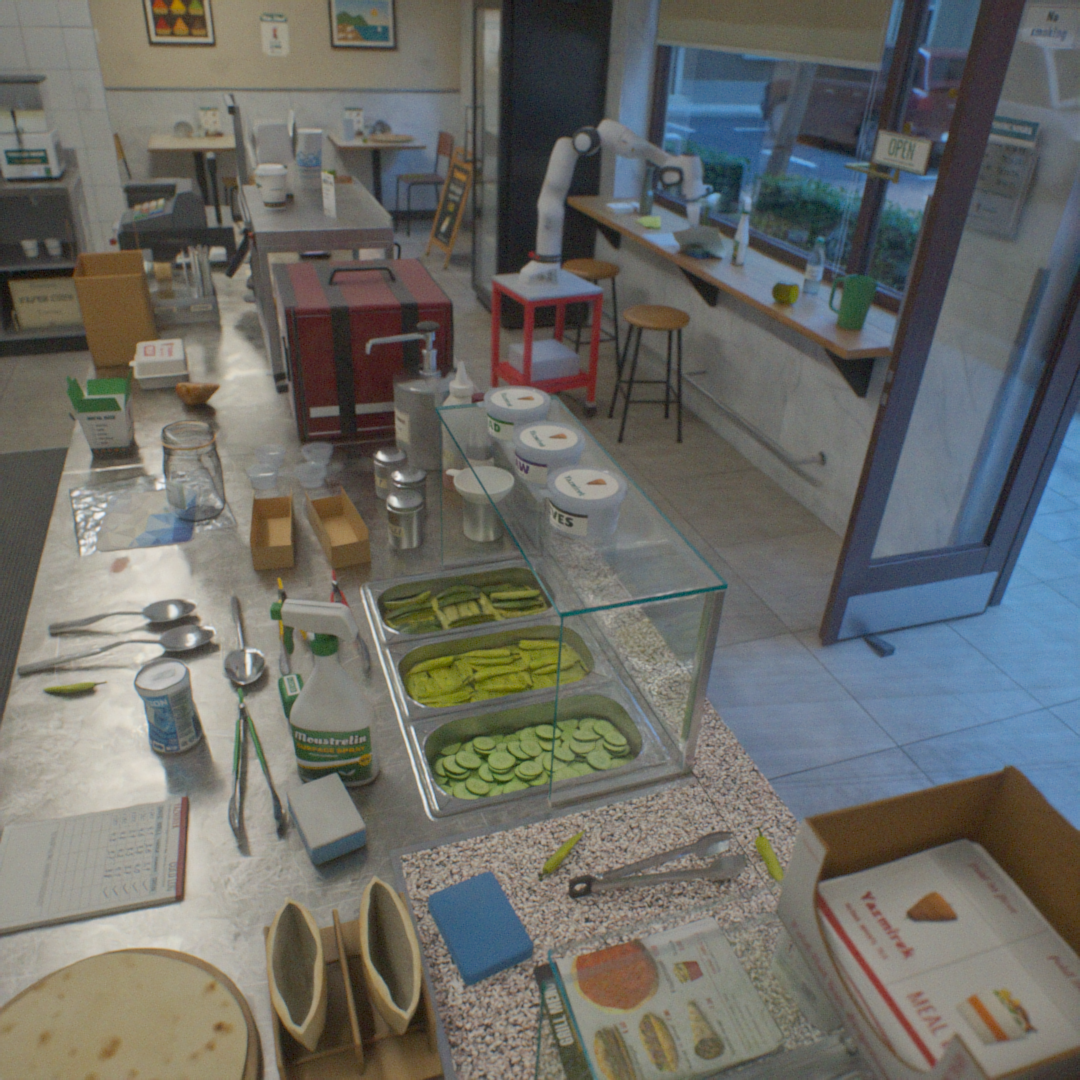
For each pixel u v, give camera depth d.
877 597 2.851
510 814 1.104
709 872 1.012
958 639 2.961
